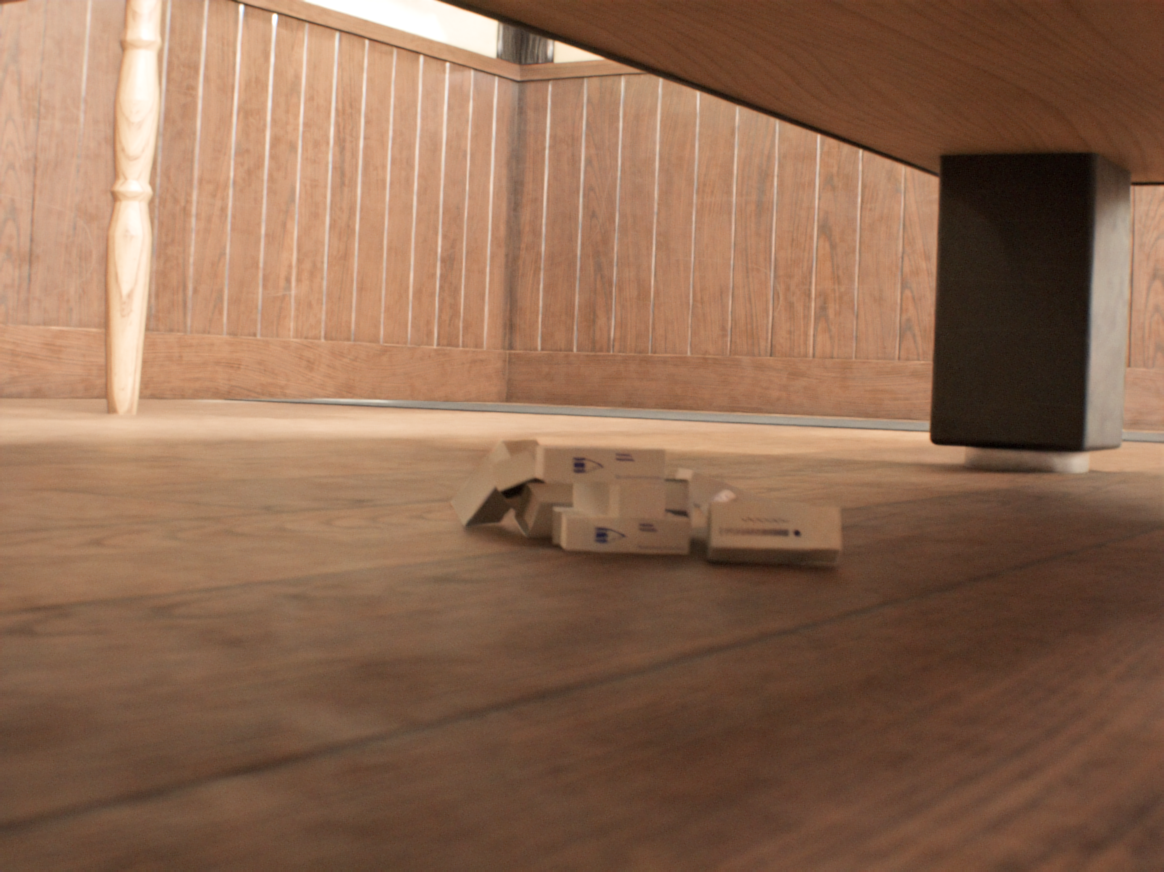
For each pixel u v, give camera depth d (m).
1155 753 0.309
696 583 0.565
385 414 2.694
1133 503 1.054
